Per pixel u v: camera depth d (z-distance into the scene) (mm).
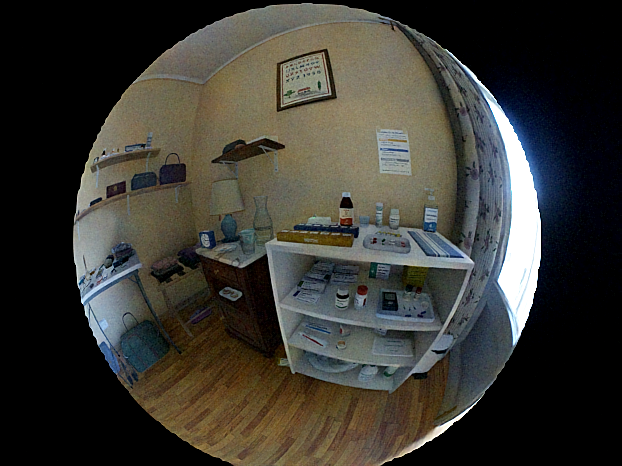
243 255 642
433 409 204
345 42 340
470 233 347
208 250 713
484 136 178
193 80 676
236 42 382
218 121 859
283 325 555
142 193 699
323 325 668
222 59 571
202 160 1032
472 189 308
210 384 506
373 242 404
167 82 403
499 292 246
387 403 399
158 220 912
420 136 454
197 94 841
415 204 562
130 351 271
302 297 530
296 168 741
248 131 785
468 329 435
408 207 580
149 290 808
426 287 508
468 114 190
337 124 594
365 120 537
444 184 471
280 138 724
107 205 377
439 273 420
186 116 869
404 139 494
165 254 1000
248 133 789
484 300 373
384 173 585
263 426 322
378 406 399
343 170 655
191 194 1212
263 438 242
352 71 444
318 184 722
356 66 420
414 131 459
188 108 842
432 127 407
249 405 441
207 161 1006
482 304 382
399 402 376
